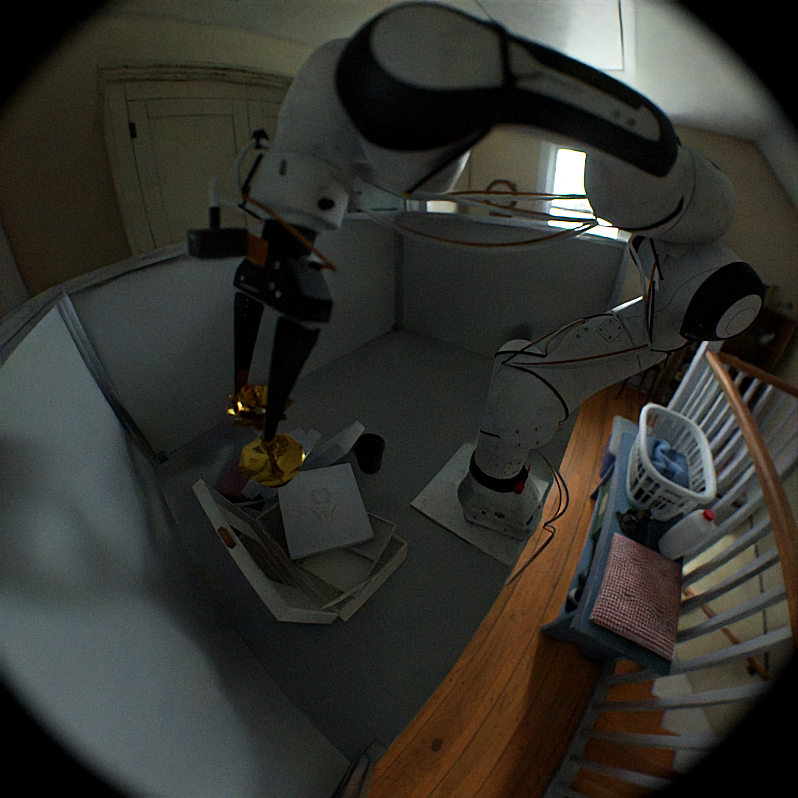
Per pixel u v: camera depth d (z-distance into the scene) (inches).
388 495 27.61
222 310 31.08
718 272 7.42
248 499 25.88
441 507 25.77
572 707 25.05
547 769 18.50
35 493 5.62
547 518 54.26
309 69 5.97
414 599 19.28
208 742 4.61
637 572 26.09
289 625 17.32
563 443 32.20
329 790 6.04
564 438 32.88
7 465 4.75
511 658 33.28
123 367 23.86
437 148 5.60
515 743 22.56
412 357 49.84
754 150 31.81
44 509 5.72
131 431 25.65
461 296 47.48
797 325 40.33
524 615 38.83
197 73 18.73
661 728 25.54
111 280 20.01
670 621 20.08
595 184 7.34
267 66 33.84
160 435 29.71
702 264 8.12
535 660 32.34
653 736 12.04
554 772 17.91
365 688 13.89
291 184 7.32
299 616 11.75
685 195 6.04
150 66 14.79
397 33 3.29
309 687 13.74
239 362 11.92
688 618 46.35
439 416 37.17
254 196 7.70
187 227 28.46
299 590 16.55
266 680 12.86
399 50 3.46
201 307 28.85
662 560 26.52
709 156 42.14
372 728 11.68
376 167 7.64
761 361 51.88
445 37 3.30
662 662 17.56
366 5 25.27
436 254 46.49
